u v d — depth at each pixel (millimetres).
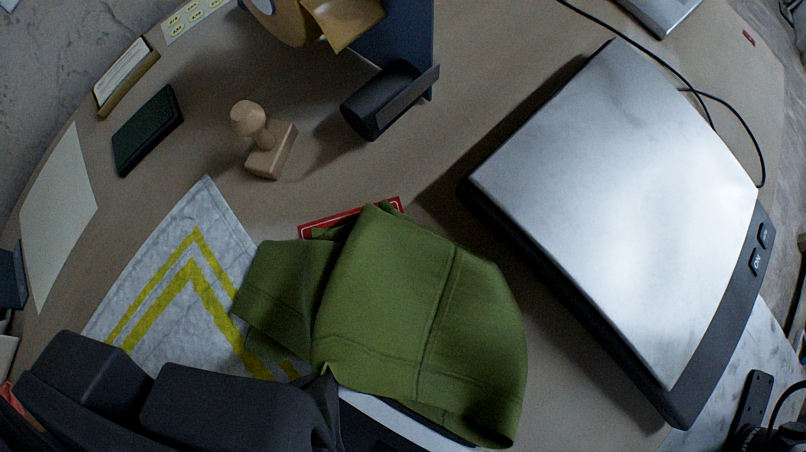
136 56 283
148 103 263
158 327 214
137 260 230
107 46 297
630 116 207
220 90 274
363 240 192
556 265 183
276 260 214
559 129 205
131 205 247
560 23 282
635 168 196
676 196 189
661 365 160
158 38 311
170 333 213
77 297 224
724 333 167
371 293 185
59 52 233
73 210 250
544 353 203
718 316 171
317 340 139
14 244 246
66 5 198
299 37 186
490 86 260
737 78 267
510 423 156
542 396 195
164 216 242
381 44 232
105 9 255
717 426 216
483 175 198
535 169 198
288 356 184
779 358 223
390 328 187
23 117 231
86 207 250
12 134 225
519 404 165
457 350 194
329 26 164
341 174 243
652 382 165
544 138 204
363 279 183
